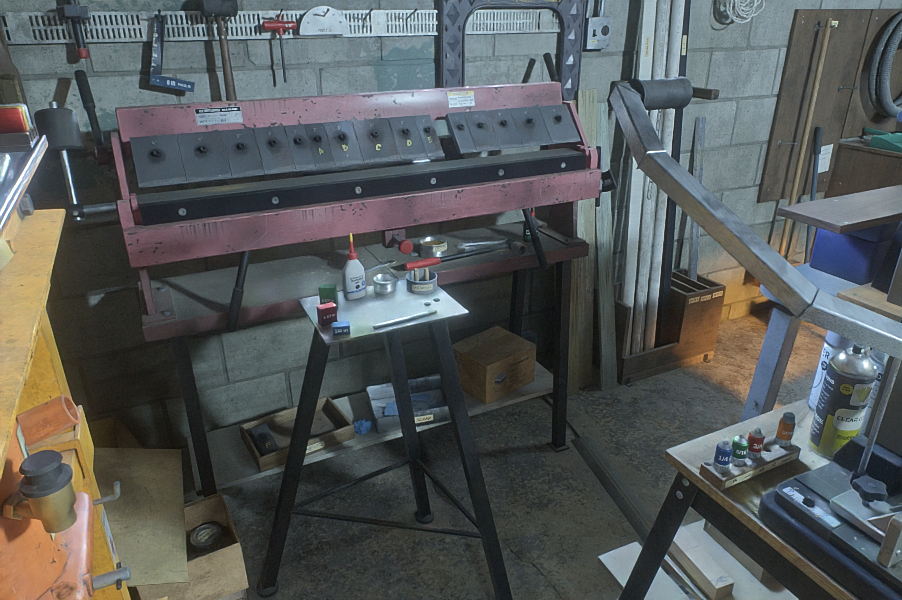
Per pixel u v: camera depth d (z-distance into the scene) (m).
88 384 1.959
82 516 0.564
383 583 1.761
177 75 1.756
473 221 2.355
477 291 2.481
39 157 0.566
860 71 2.965
